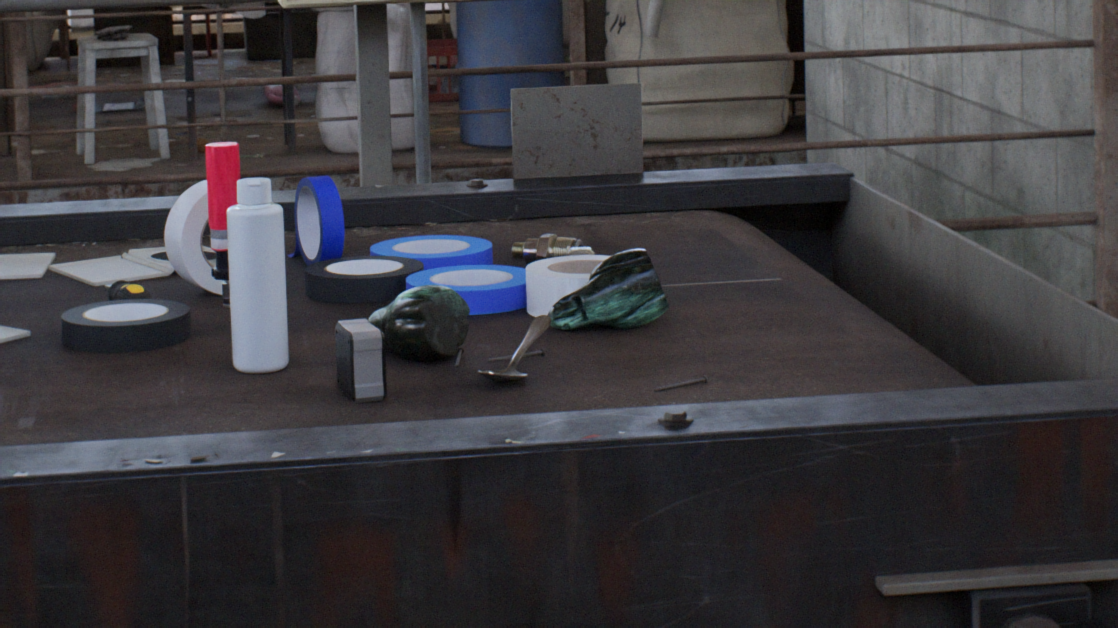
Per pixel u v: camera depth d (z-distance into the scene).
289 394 2.128
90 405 2.113
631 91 3.034
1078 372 2.260
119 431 2.023
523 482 1.809
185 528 1.783
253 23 12.721
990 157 5.552
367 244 2.819
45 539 1.772
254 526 1.789
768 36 9.368
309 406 2.084
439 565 1.807
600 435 1.820
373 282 2.495
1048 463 1.854
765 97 9.235
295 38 12.754
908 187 6.176
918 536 1.847
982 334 2.524
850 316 2.371
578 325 2.326
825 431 1.832
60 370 2.247
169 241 2.554
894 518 1.844
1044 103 5.197
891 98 6.288
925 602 1.852
